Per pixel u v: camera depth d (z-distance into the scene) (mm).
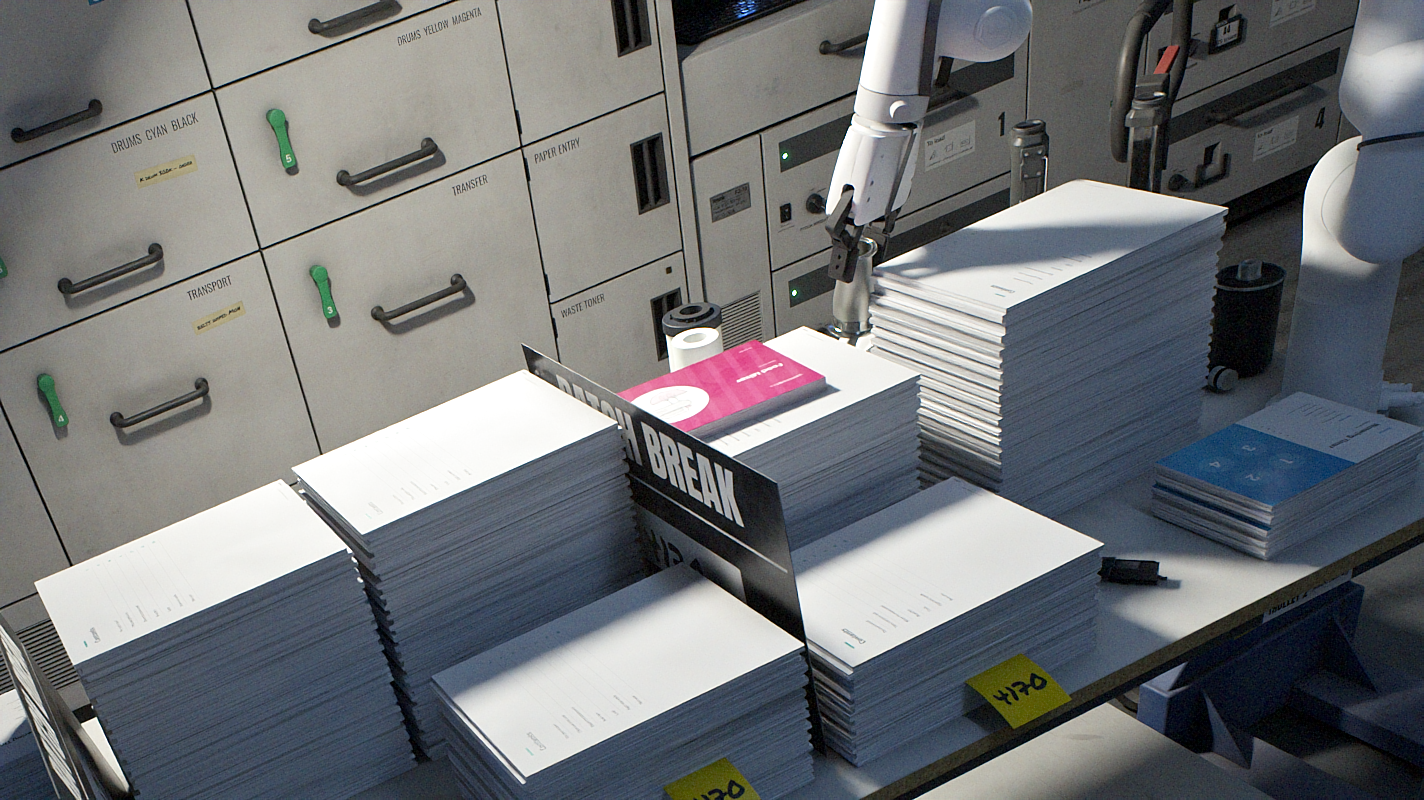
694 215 3337
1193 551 1553
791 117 3354
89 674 1394
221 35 2757
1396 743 2363
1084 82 3577
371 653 1505
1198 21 3614
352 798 1589
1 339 2888
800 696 1356
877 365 1574
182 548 1519
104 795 1459
